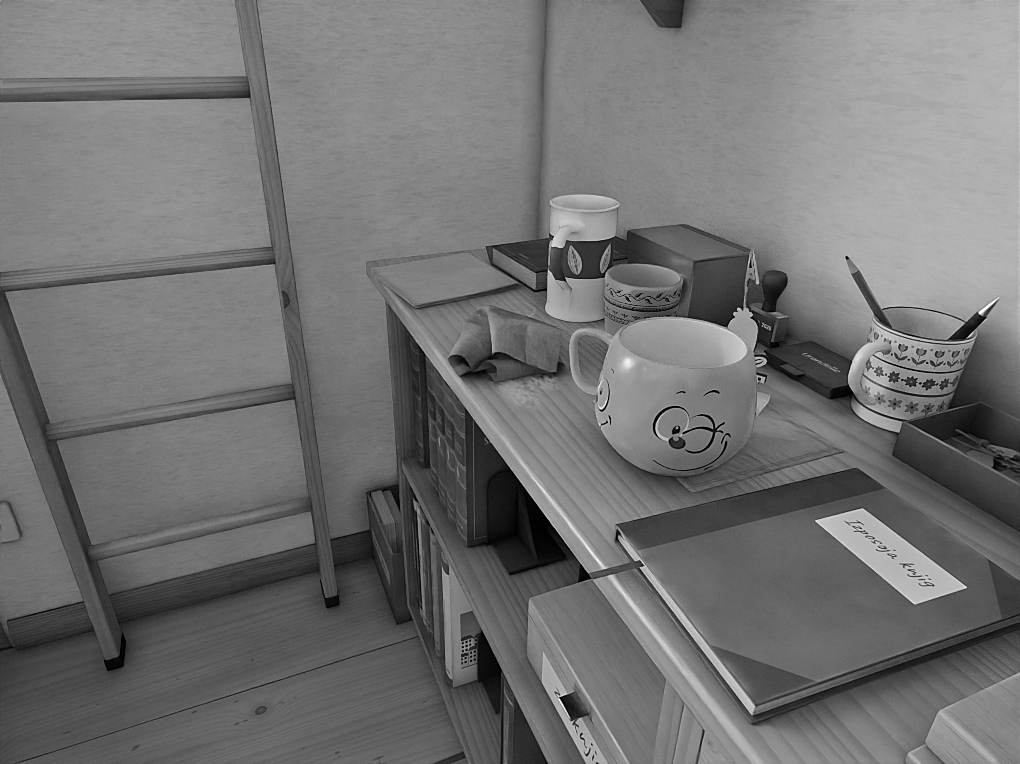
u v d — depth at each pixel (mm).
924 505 521
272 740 1200
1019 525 493
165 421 1182
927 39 616
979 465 513
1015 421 573
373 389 1442
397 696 1281
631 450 518
